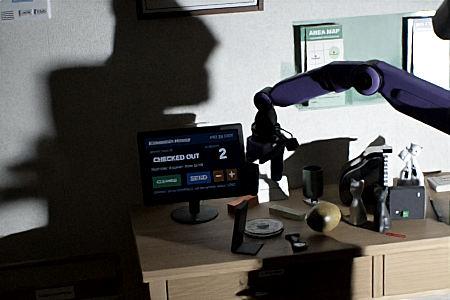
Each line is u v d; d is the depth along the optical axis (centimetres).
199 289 217.1
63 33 235.0
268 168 255.5
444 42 250.1
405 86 194.7
